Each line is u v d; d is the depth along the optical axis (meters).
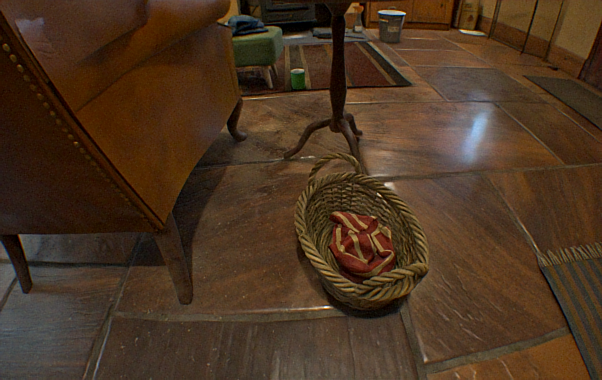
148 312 0.584
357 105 1.311
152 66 0.482
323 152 1.026
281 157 1.014
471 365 0.461
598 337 0.436
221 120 0.805
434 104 1.302
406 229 0.606
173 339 0.534
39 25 0.224
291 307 0.591
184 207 0.843
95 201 0.438
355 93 1.419
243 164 1.001
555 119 1.190
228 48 0.818
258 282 0.641
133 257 0.705
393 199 0.636
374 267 0.514
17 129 0.286
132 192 0.432
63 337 0.516
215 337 0.540
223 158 1.030
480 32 2.698
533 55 2.028
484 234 0.703
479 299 0.565
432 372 0.465
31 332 0.514
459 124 1.151
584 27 1.531
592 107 1.295
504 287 0.579
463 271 0.626
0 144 0.300
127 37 0.393
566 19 1.680
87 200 0.433
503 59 1.959
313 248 0.536
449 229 0.727
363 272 0.520
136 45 0.418
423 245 0.522
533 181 0.848
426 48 2.116
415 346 0.508
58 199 0.422
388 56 1.932
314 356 0.508
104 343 0.516
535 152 0.975
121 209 0.467
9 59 0.212
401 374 0.467
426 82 1.535
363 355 0.503
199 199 0.868
